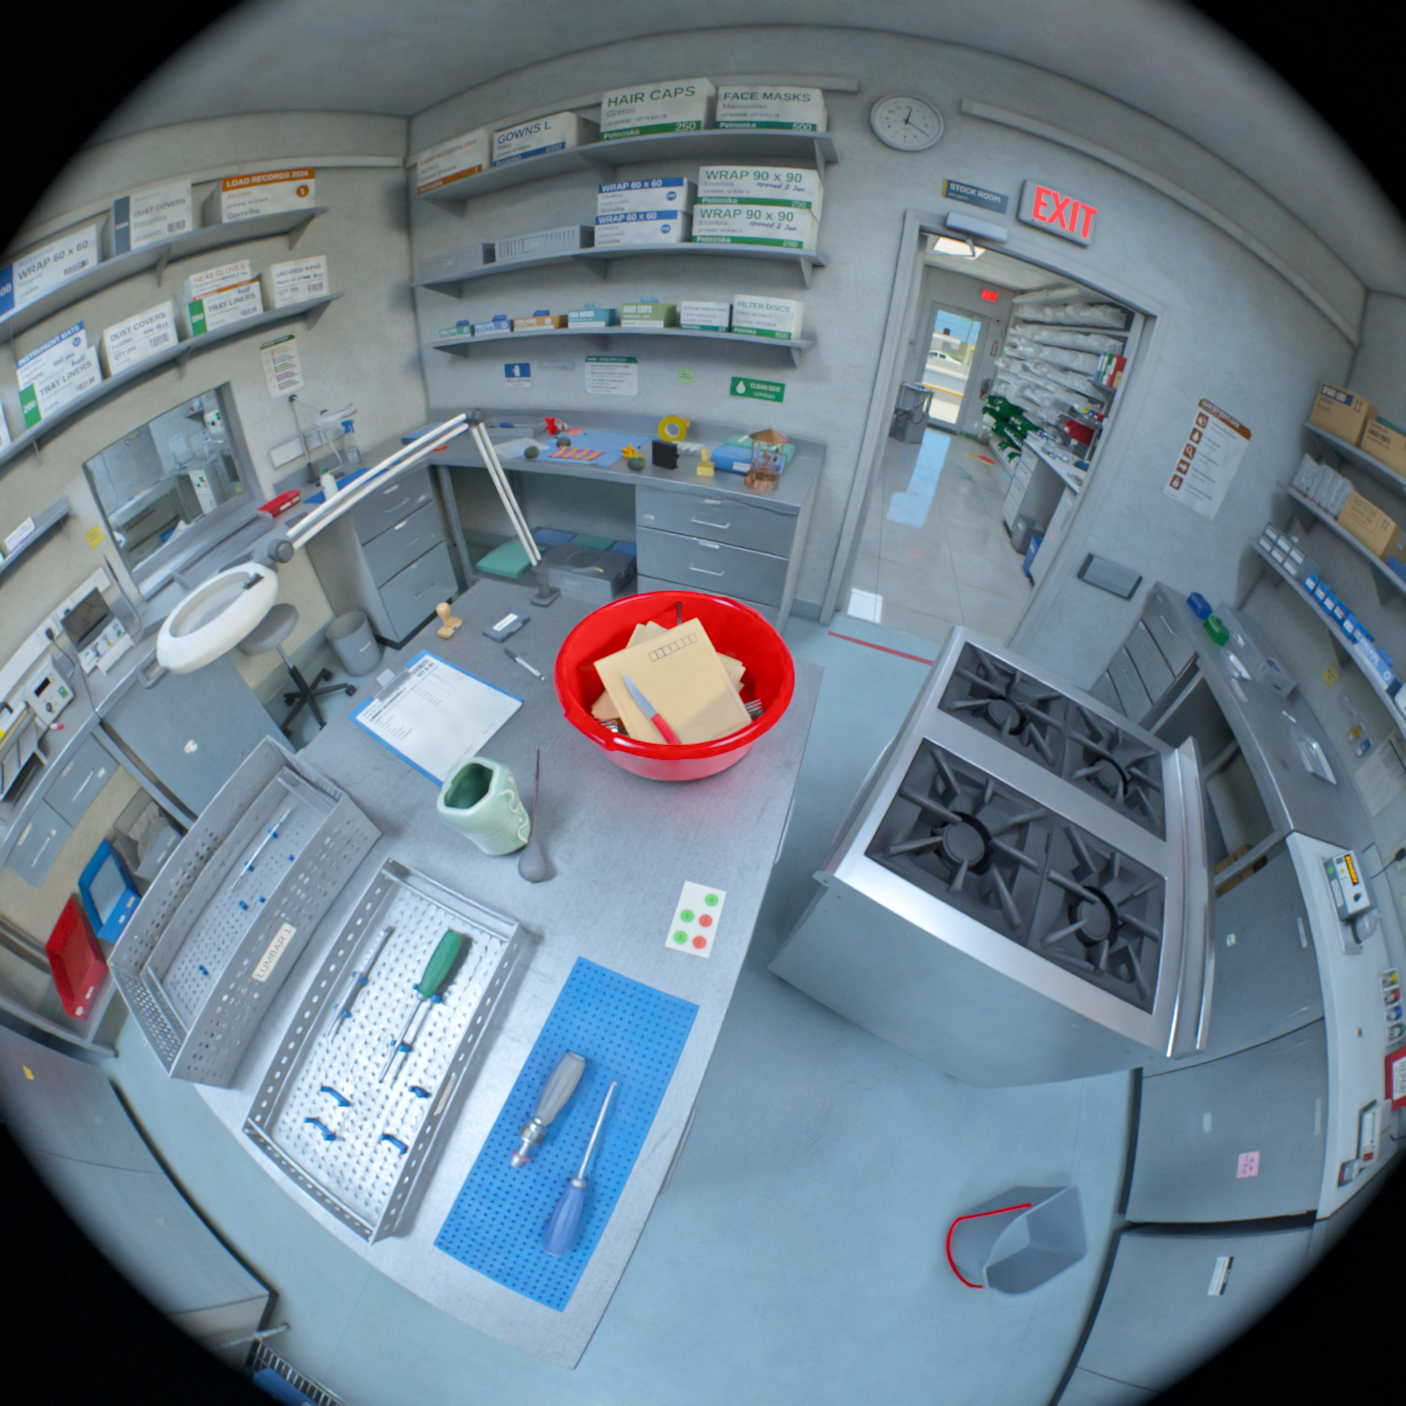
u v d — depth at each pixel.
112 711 0.714
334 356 1.584
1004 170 0.857
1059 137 0.629
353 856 0.563
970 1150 0.872
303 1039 0.370
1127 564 1.724
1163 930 0.608
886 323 1.494
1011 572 3.415
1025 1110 0.936
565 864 0.634
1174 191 0.532
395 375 2.018
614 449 1.913
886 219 1.185
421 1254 0.214
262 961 0.384
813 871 1.590
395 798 0.670
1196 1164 0.405
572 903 0.594
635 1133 0.388
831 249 1.344
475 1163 0.327
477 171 1.103
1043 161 0.755
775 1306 0.546
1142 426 1.307
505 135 0.972
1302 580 0.966
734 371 1.837
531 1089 0.409
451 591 2.395
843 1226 0.739
